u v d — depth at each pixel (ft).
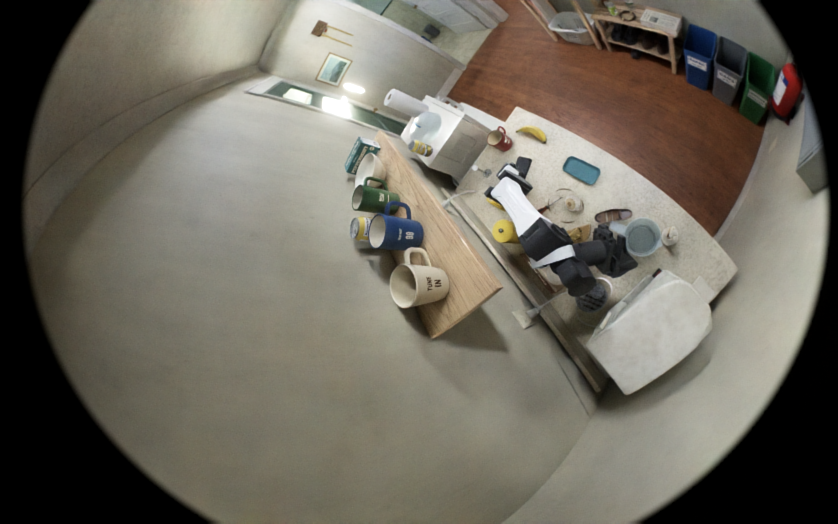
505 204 1.674
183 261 0.831
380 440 0.650
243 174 1.729
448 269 1.401
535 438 0.840
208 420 0.311
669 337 0.704
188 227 1.002
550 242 1.216
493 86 7.595
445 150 3.579
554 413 1.079
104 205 0.494
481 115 4.107
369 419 0.741
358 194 1.960
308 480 0.302
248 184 1.675
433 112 3.872
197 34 1.440
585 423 0.994
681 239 1.312
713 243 0.992
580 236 2.130
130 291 0.443
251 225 1.379
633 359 0.842
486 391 1.153
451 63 8.729
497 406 1.058
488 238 3.034
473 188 3.718
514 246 2.939
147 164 0.991
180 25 0.941
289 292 1.165
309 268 1.398
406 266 1.363
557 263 1.232
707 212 2.241
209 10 1.285
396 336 1.295
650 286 1.008
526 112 3.092
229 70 3.508
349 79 7.739
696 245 1.158
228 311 0.830
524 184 1.869
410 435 0.728
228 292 0.912
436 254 1.513
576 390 1.364
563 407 1.150
